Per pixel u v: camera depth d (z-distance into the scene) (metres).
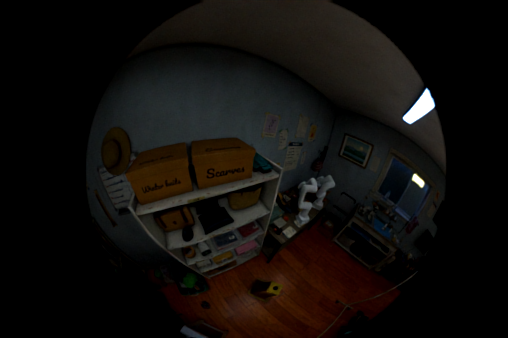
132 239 0.390
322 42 0.241
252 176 0.652
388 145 1.033
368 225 1.142
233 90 0.623
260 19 0.146
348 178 1.794
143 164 0.261
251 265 1.317
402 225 0.751
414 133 0.385
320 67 0.533
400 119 0.475
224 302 0.679
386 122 0.872
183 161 0.365
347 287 0.797
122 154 0.264
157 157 0.329
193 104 0.515
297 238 1.864
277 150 1.189
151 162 0.286
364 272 0.937
